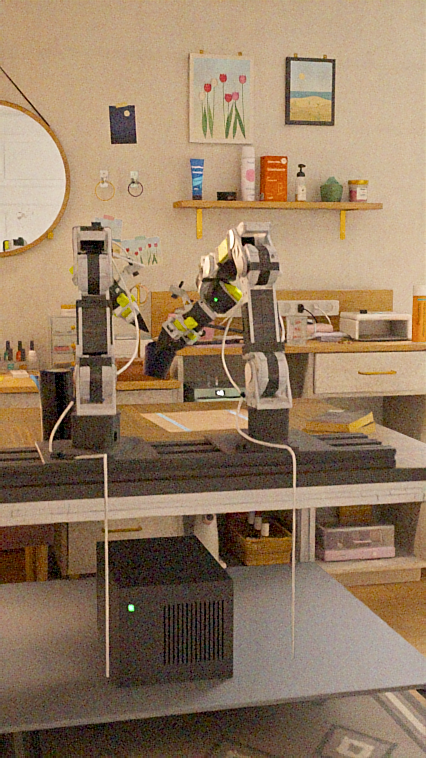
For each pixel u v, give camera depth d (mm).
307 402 3084
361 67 3904
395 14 3912
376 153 3959
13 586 2938
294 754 2444
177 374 3407
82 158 3696
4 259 3672
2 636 2559
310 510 3158
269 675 2326
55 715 2126
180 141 3773
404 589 3652
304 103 3851
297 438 2171
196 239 3830
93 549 3342
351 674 2334
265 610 2745
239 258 2198
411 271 4052
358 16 3878
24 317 3713
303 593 2882
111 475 2017
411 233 4033
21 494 1968
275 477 2087
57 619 2676
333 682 2290
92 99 3680
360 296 3952
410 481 2160
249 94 3797
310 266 3950
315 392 3508
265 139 3848
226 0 3752
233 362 3922
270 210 3885
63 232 3710
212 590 2278
